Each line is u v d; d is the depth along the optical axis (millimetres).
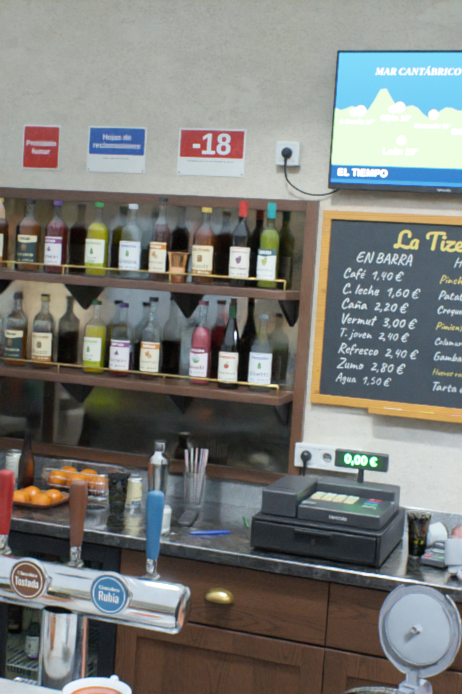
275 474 3853
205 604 3353
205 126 3902
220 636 3343
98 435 4103
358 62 3630
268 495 3363
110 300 4055
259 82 3825
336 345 3771
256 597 3296
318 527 3273
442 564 3256
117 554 3432
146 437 4037
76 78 4061
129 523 3567
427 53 3553
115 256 4037
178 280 3806
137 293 4016
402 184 3604
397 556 3369
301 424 3811
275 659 3287
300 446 3806
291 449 3828
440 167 3560
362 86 3630
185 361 3968
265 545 3320
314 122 3767
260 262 3719
